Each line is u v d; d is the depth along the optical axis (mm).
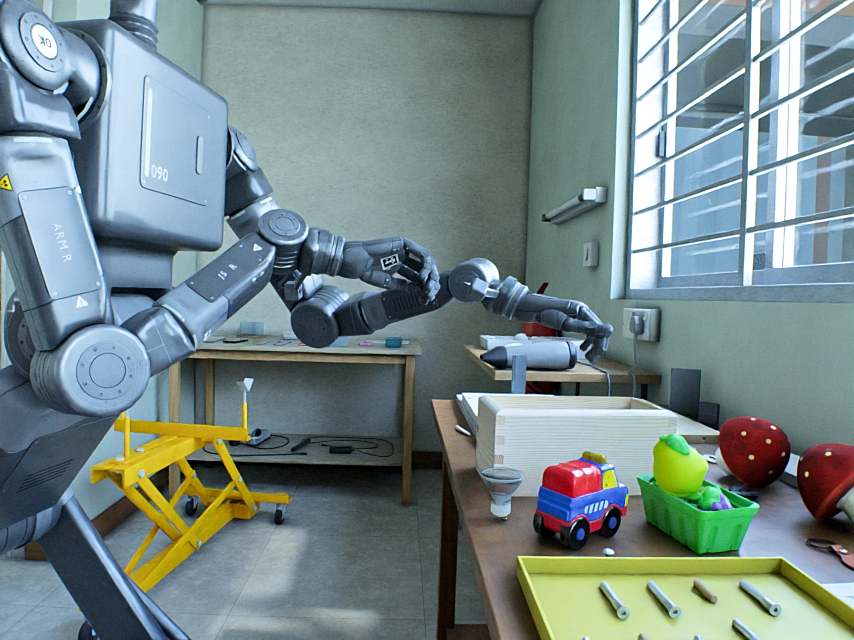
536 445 707
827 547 556
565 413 711
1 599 1685
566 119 2450
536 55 3053
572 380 1479
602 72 2000
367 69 3135
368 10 3121
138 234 684
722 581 489
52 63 534
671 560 502
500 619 431
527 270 3154
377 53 3132
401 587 1891
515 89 3163
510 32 3149
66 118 554
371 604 1778
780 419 1005
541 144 2899
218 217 863
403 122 3153
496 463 704
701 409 1110
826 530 611
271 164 3142
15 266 539
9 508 775
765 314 1059
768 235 1228
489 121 3167
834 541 581
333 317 999
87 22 608
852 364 840
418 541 2259
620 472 718
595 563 501
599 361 1782
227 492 2128
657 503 606
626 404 827
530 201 3124
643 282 1843
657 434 720
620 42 1841
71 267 544
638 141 1822
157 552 2069
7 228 523
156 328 610
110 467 1590
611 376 1482
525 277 3201
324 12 3114
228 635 1579
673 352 1426
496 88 3160
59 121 543
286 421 3206
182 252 2936
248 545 2165
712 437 1001
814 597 457
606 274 1922
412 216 3177
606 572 502
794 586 480
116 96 623
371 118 3147
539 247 2889
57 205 537
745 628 404
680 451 569
